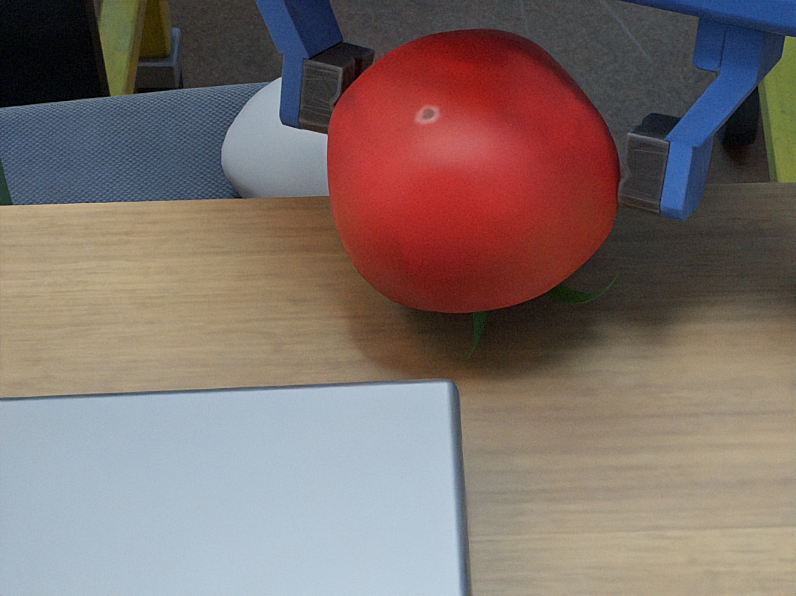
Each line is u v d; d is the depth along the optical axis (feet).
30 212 1.641
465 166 1.383
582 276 1.585
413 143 1.394
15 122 2.842
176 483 1.357
